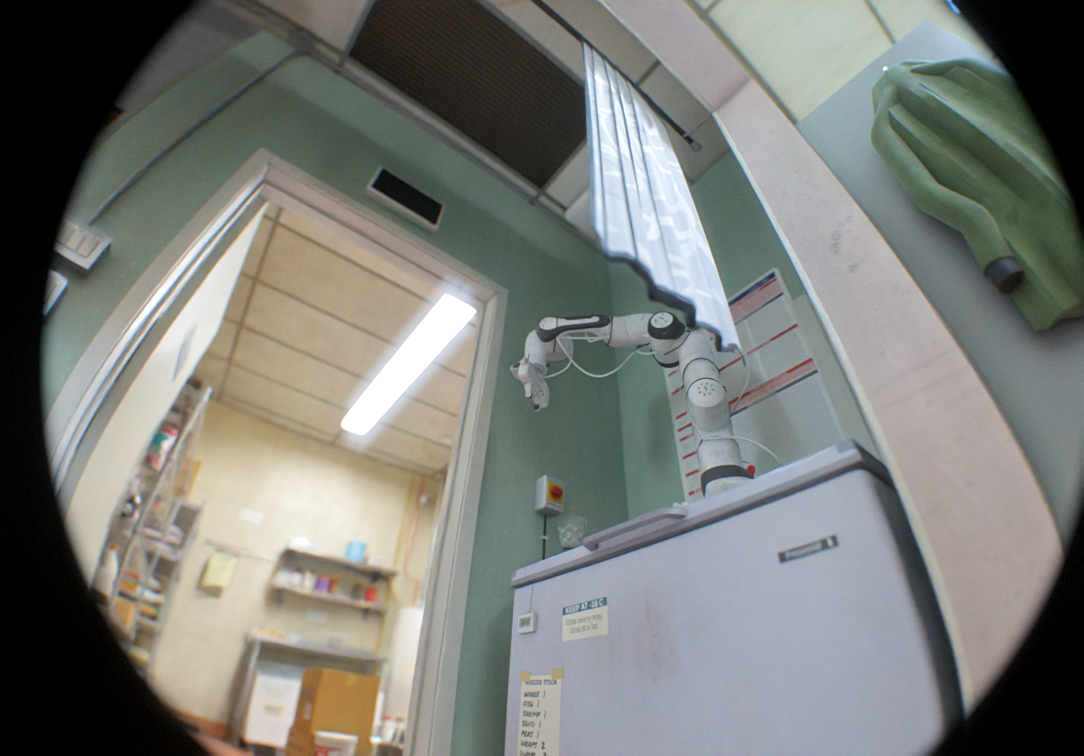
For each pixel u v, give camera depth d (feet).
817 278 2.855
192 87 4.873
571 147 8.151
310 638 12.690
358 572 14.625
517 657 3.587
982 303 2.223
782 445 4.876
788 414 4.977
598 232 2.090
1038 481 1.718
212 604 11.452
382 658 12.446
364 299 10.833
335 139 6.160
